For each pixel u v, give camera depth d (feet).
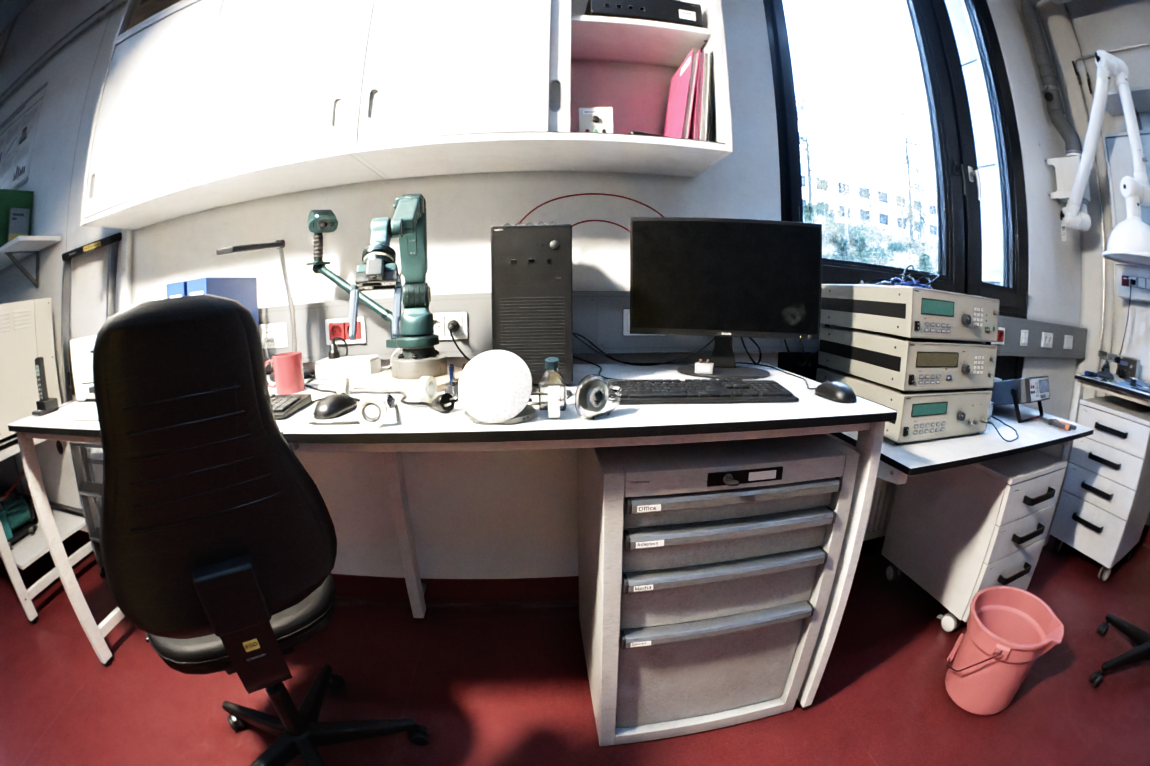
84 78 3.085
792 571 3.191
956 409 3.546
